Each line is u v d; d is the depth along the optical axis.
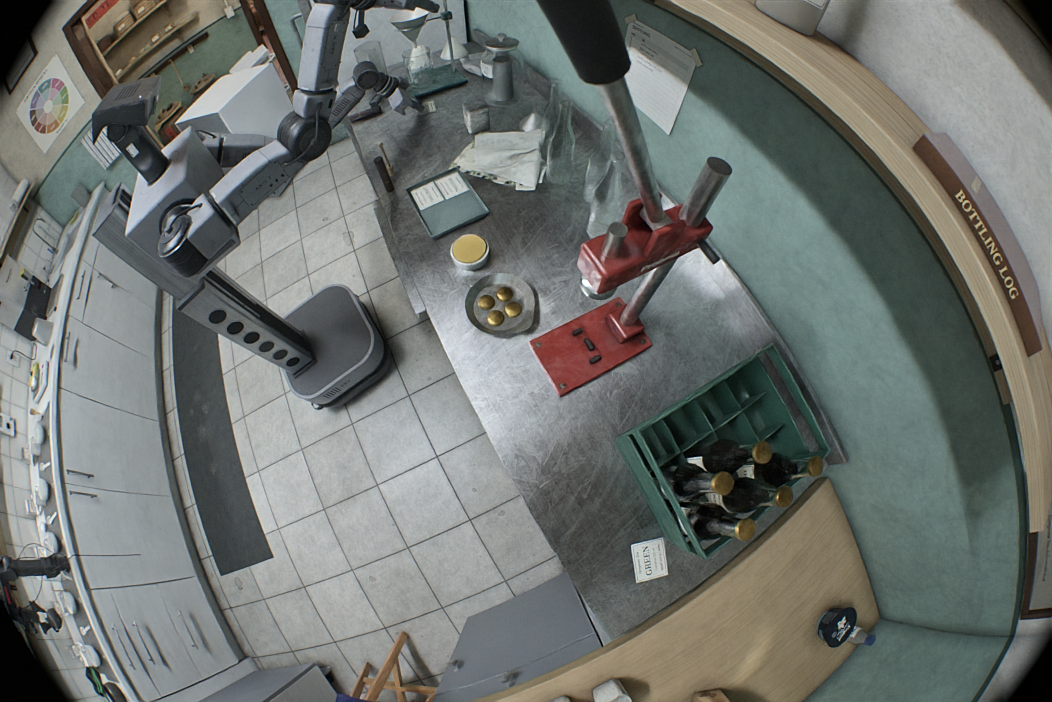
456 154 0.865
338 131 2.052
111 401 0.929
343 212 1.876
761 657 0.474
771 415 0.598
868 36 0.200
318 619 1.114
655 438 0.620
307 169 2.027
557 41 0.774
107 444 0.810
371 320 1.466
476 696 0.531
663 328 0.703
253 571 1.156
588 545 0.555
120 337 1.112
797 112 0.379
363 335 1.334
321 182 1.973
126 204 0.400
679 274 0.751
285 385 1.501
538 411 0.638
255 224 1.856
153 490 1.013
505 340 0.683
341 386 1.311
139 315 1.325
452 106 0.951
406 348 1.592
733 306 0.727
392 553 1.269
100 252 0.995
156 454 1.146
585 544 0.556
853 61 0.227
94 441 0.727
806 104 0.356
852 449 0.538
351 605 1.162
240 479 1.313
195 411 1.408
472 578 1.252
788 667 0.453
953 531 0.285
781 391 0.661
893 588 0.433
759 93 0.418
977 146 0.145
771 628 0.500
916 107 0.202
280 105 1.584
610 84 0.152
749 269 0.652
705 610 0.529
